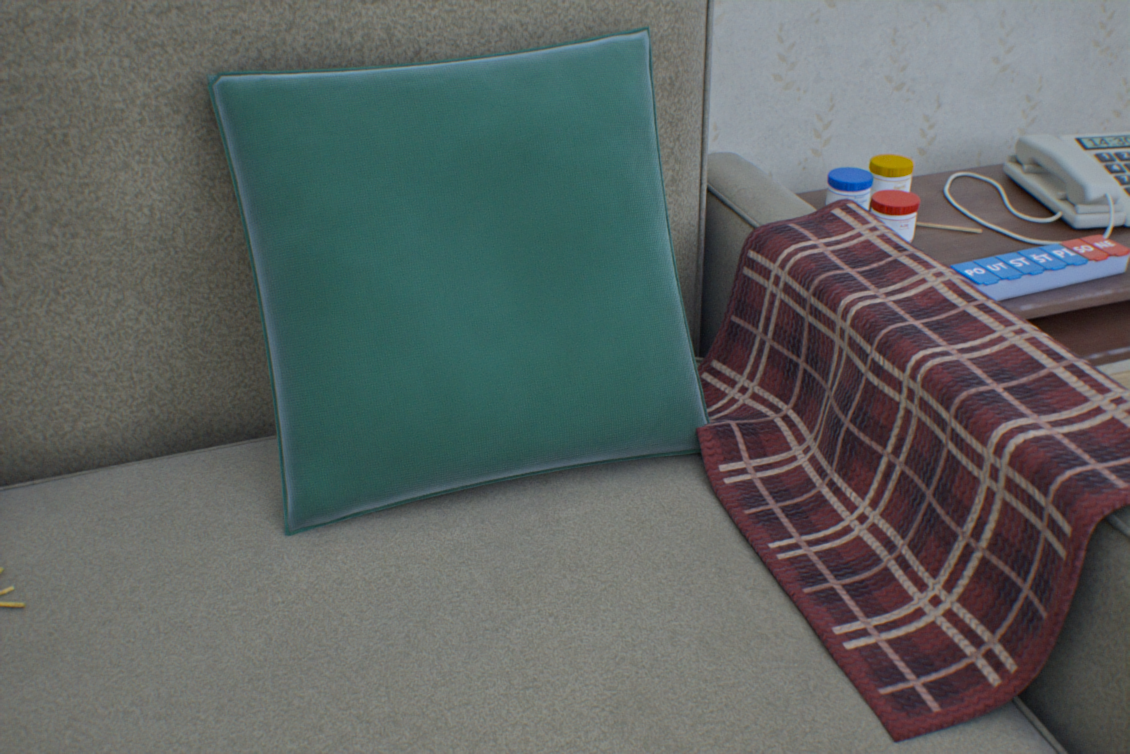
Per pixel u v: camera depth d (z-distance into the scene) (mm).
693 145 1193
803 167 1510
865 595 903
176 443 1170
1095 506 730
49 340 1067
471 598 917
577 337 1009
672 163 1190
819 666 844
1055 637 767
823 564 937
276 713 816
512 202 991
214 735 799
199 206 1052
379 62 1032
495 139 978
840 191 1350
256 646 884
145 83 983
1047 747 790
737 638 868
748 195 1241
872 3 1421
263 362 1156
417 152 964
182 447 1175
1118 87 1611
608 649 858
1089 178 1314
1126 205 1340
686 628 881
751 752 769
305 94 966
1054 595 764
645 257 1025
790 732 784
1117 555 739
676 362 1044
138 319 1088
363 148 955
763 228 1136
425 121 967
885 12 1433
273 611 917
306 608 920
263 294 983
